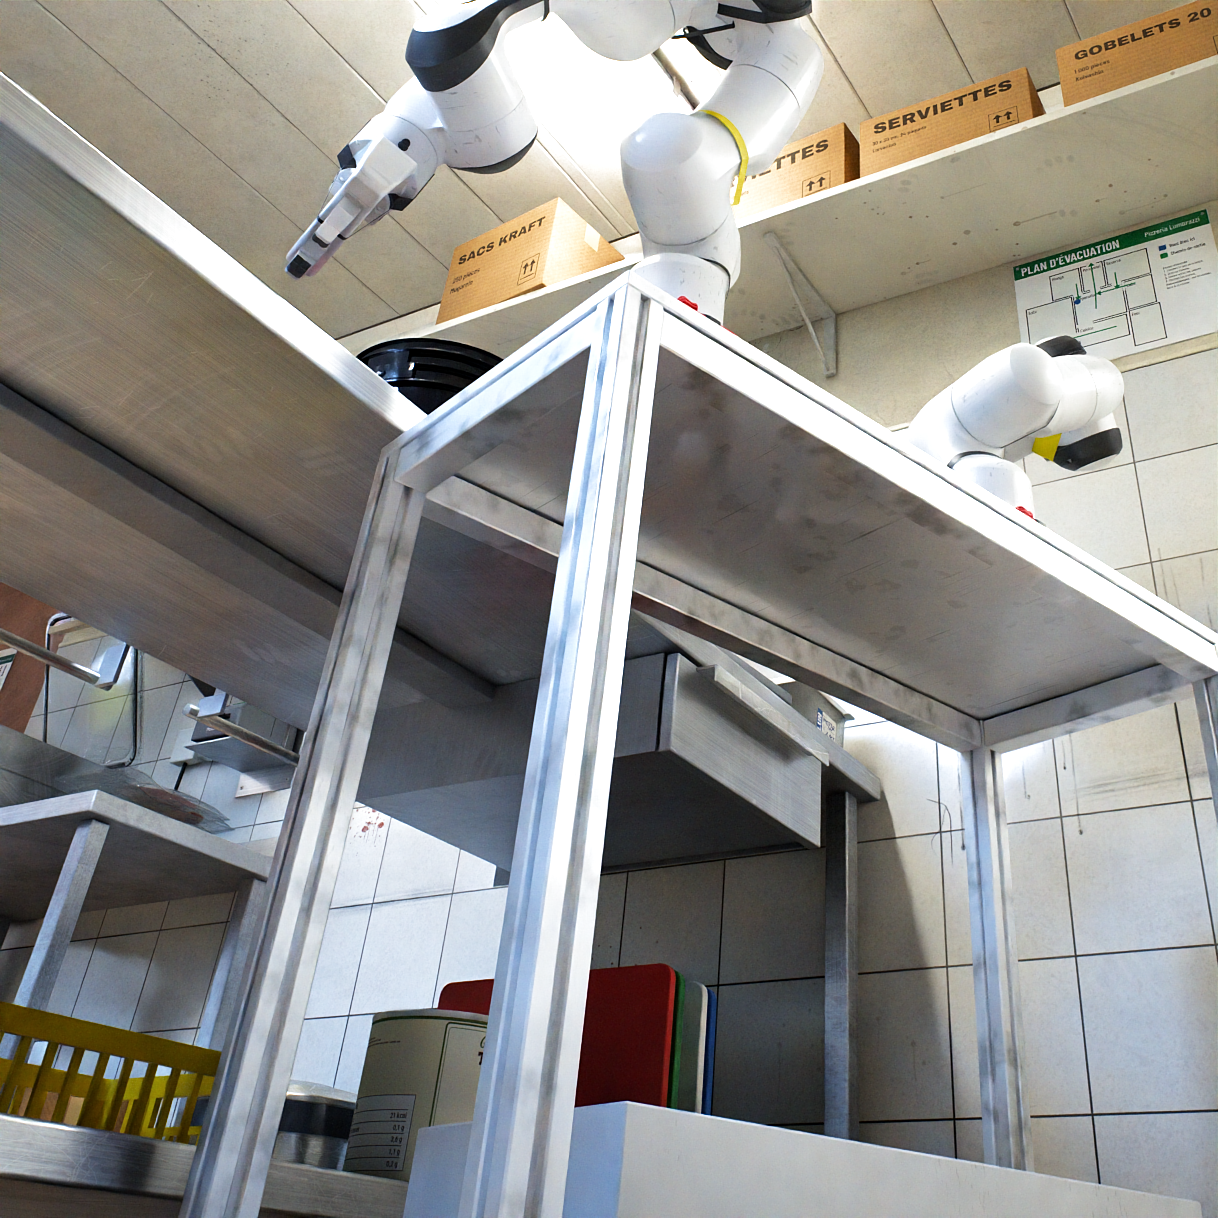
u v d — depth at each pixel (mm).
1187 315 2408
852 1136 1814
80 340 1215
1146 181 2496
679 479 1270
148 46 2899
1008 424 1688
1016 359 1668
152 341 1212
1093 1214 1058
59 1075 1463
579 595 870
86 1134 879
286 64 2925
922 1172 950
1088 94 2392
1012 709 1687
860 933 2038
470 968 2343
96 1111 1487
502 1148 672
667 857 1996
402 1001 2373
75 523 1494
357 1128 1255
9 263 1130
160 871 2625
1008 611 1468
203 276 1137
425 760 1803
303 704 1900
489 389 1149
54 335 1210
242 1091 907
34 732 3393
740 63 1535
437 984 2358
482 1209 670
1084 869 1931
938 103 2580
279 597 1577
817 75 1572
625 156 1377
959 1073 1853
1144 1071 1744
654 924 2218
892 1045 1919
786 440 1142
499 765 1734
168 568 1574
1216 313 2380
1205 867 1853
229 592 1620
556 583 900
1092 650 1540
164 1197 916
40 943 2236
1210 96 2324
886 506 1297
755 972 2083
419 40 1332
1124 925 1861
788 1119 1929
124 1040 1247
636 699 1688
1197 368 2334
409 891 2509
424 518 1456
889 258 2697
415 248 3404
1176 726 1987
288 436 1332
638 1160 795
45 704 3218
